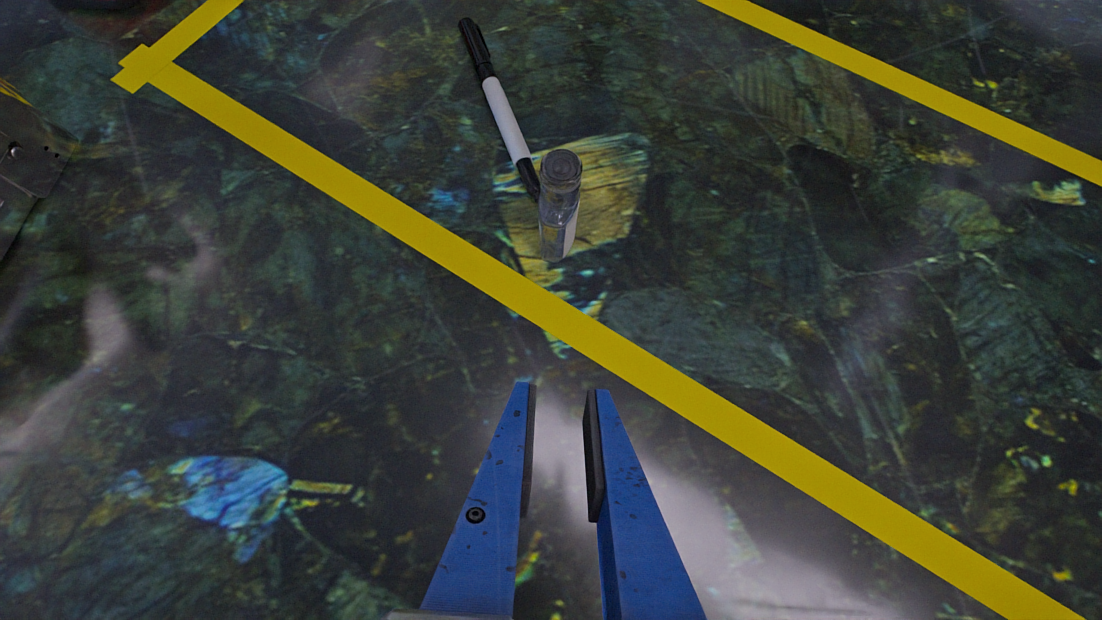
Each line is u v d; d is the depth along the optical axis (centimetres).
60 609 23.9
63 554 24.7
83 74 34.6
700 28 37.8
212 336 28.6
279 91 34.6
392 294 29.8
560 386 28.3
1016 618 25.1
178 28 36.2
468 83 35.3
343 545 25.2
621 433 12.0
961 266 31.7
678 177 33.2
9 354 27.9
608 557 9.7
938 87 36.5
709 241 31.7
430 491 26.2
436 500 26.1
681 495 26.5
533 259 30.9
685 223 32.1
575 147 33.8
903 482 27.1
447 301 29.8
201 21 36.4
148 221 31.0
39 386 27.4
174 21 36.4
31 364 27.8
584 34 37.2
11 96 28.5
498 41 36.7
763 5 38.8
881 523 26.4
